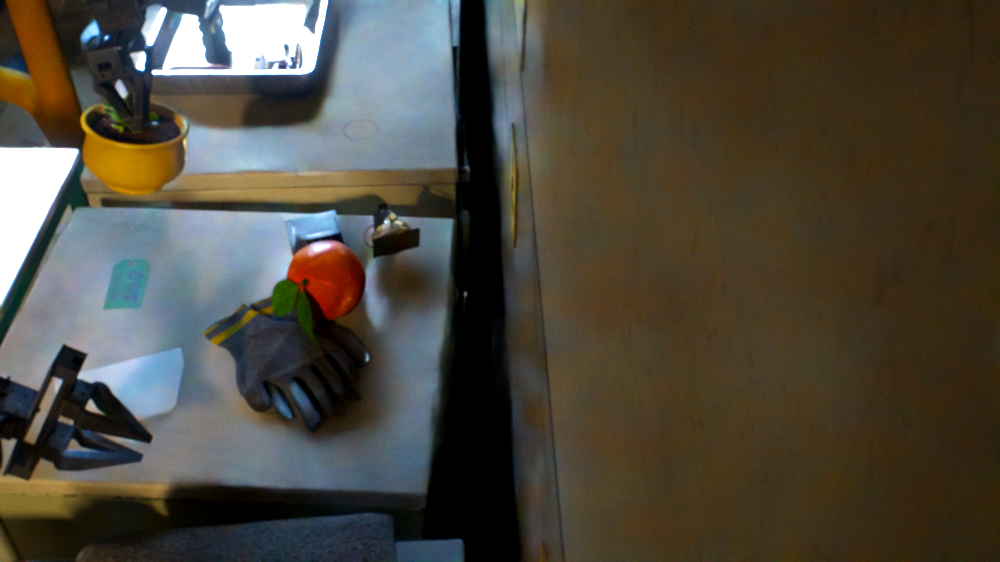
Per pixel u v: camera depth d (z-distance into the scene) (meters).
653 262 0.329
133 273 1.424
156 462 1.192
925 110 0.133
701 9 0.258
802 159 0.182
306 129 1.670
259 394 1.249
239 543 1.004
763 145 0.206
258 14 1.928
